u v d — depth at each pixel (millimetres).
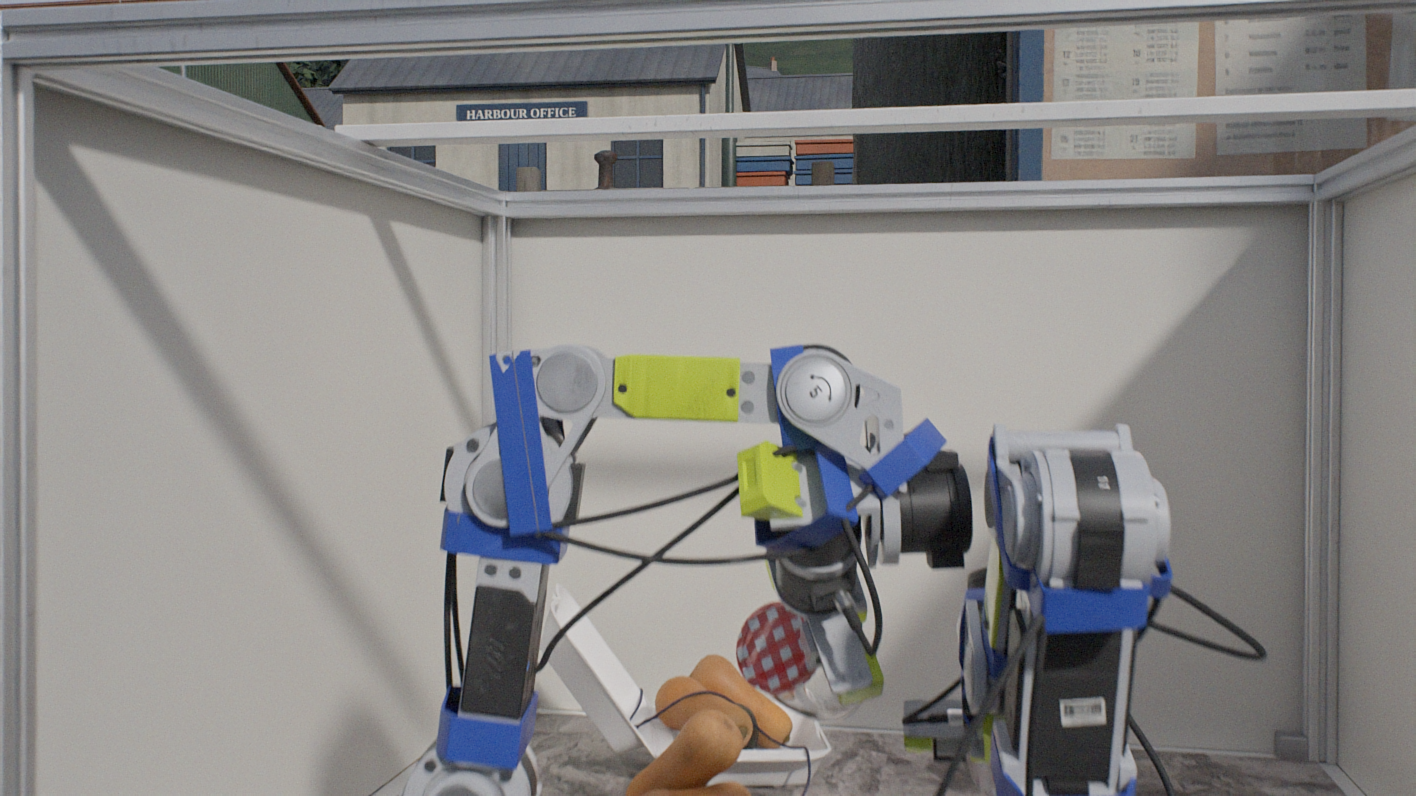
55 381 861
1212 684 1496
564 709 1753
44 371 850
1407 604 1227
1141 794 1335
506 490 776
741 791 1214
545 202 1622
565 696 1650
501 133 1209
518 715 790
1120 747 726
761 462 775
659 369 783
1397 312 1260
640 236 1623
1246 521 1487
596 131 1192
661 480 1621
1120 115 1101
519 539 790
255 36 735
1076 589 666
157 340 970
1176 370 1500
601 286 1634
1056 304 1525
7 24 766
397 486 1389
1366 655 1346
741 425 1601
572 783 1361
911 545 796
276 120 1079
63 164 867
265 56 755
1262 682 1486
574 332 1641
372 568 1330
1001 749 745
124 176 931
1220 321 1490
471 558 1604
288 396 1160
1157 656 1508
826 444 776
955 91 2255
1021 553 683
